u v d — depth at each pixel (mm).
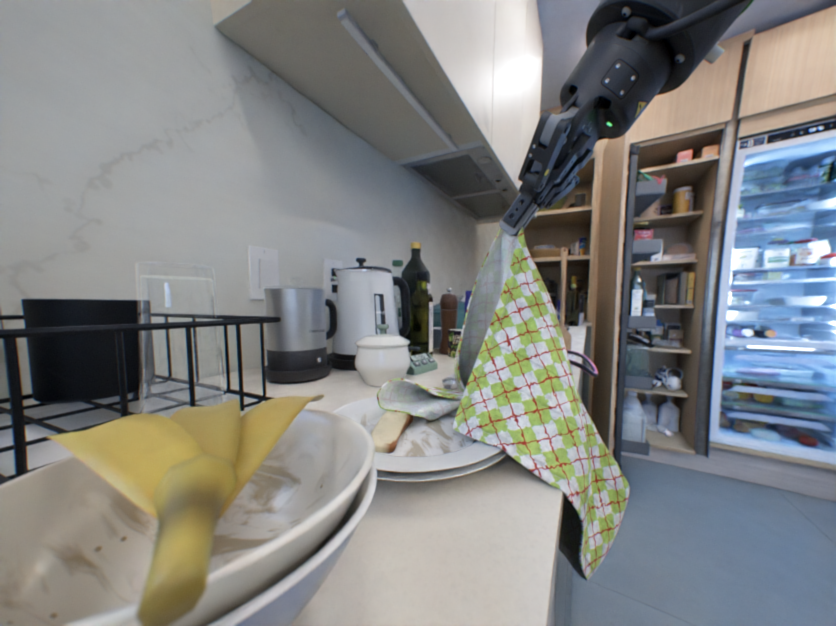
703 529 1500
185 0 558
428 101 782
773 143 1767
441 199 1479
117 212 481
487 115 918
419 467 222
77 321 340
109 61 478
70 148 444
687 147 2013
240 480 107
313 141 797
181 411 151
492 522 202
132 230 496
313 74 695
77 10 454
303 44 620
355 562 171
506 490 236
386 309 679
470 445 262
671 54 260
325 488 162
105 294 472
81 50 456
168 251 535
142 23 510
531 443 257
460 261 1724
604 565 1278
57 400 340
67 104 443
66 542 127
